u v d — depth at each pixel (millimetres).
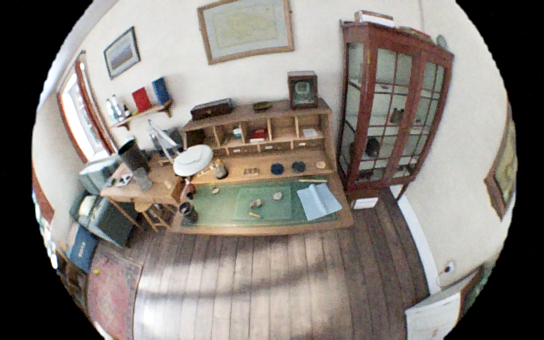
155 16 639
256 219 776
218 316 904
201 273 1208
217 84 1060
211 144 1199
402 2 525
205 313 915
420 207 1121
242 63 971
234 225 763
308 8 718
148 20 643
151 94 1051
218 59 928
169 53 863
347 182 1200
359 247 1243
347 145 1365
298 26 806
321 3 685
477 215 427
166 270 1204
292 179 952
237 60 956
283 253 1324
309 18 765
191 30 780
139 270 1149
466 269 367
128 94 1011
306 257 1274
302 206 805
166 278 1137
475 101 401
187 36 804
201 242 1460
